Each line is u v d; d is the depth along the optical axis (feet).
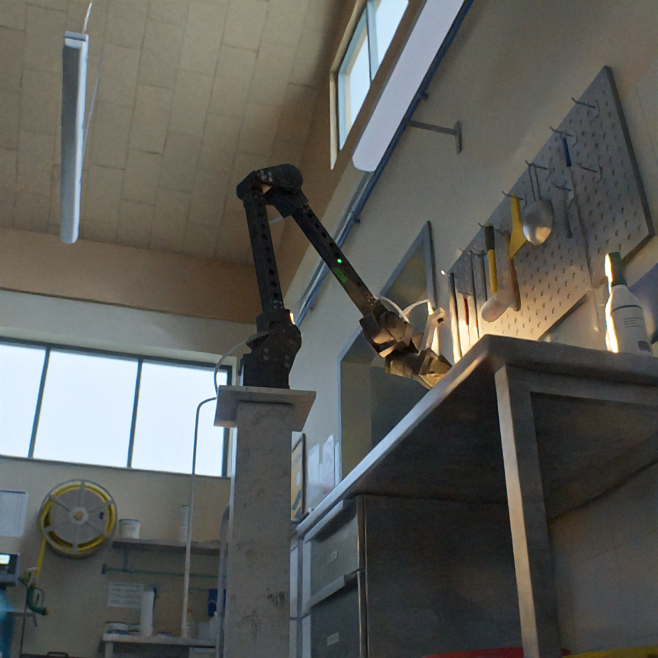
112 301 18.732
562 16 7.390
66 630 15.163
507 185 8.110
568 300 6.575
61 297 18.489
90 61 16.868
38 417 17.497
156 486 17.078
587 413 4.772
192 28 16.691
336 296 14.098
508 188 8.079
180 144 18.326
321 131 17.145
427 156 10.527
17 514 15.928
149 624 14.080
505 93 8.424
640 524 5.371
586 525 5.988
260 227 5.494
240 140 18.463
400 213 11.300
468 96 9.414
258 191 5.624
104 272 19.032
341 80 16.901
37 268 18.558
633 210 5.843
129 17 16.373
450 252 9.345
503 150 8.303
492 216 8.210
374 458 5.510
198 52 17.047
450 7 7.608
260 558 4.339
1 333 18.009
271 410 4.778
